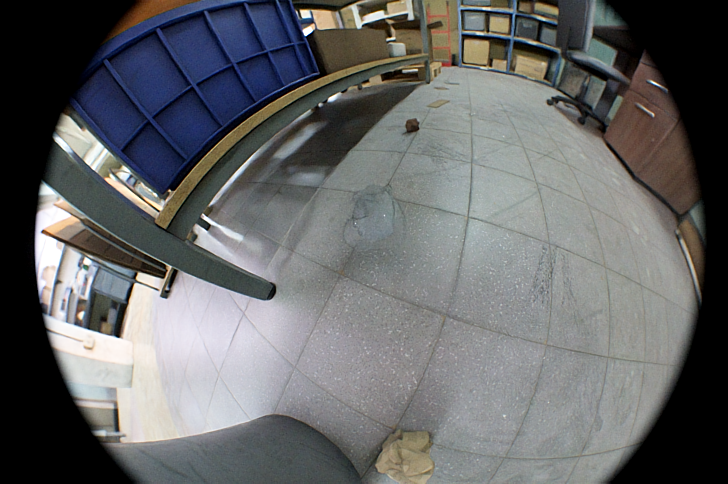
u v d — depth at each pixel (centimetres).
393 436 13.5
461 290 22.9
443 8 91.8
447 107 58.7
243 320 28.8
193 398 18.8
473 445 10.3
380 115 64.8
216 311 31.9
